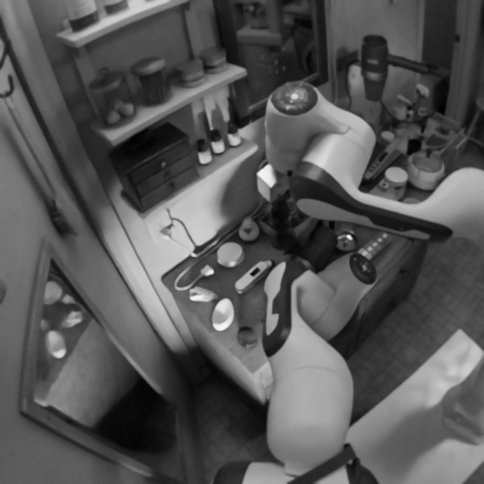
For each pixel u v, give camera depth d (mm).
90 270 936
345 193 551
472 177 521
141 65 777
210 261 1307
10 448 425
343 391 465
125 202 1001
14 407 473
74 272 835
